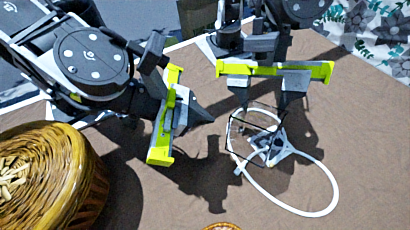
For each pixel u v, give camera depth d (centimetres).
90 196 30.6
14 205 24.6
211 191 38.4
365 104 47.6
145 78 20.4
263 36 18.9
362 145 41.3
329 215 34.1
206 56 63.7
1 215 23.8
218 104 51.8
